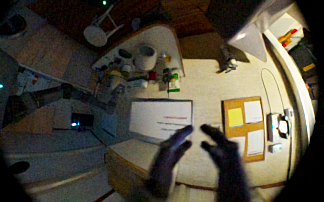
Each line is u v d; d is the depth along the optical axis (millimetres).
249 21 122
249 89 372
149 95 886
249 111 323
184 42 889
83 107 1412
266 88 264
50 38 492
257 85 328
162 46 406
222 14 239
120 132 912
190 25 766
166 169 51
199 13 576
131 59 547
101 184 279
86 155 574
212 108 525
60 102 931
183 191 272
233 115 398
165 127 662
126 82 945
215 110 506
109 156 406
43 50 436
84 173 302
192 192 252
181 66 586
